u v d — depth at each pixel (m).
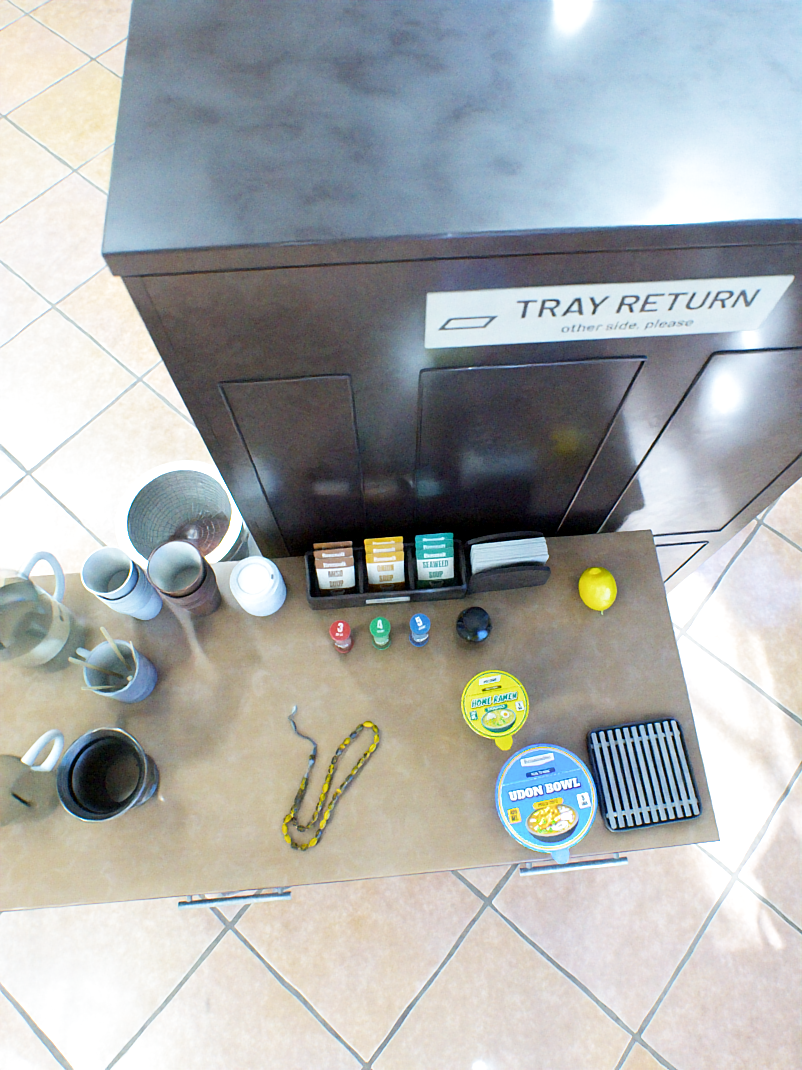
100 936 1.734
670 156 0.660
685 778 1.092
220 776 1.085
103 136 2.781
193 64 0.691
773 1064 1.672
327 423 0.883
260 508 1.091
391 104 0.676
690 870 1.833
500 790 1.020
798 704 2.006
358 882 1.801
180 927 1.748
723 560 2.168
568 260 0.658
